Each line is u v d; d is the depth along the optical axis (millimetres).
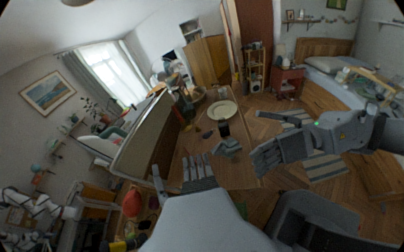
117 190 1247
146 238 312
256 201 672
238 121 454
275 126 1089
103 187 1216
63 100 757
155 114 421
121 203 1049
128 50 1937
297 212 333
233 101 575
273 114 167
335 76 566
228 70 1630
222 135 411
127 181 1322
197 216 52
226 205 57
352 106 374
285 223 365
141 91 2571
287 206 351
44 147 472
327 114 130
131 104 544
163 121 474
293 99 1237
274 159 187
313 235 143
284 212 340
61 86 701
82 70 963
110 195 1047
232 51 1924
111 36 1413
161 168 404
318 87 741
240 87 2030
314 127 138
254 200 685
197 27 1841
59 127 707
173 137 552
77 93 983
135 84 2551
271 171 788
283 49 854
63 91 743
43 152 449
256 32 977
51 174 493
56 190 492
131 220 401
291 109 1139
